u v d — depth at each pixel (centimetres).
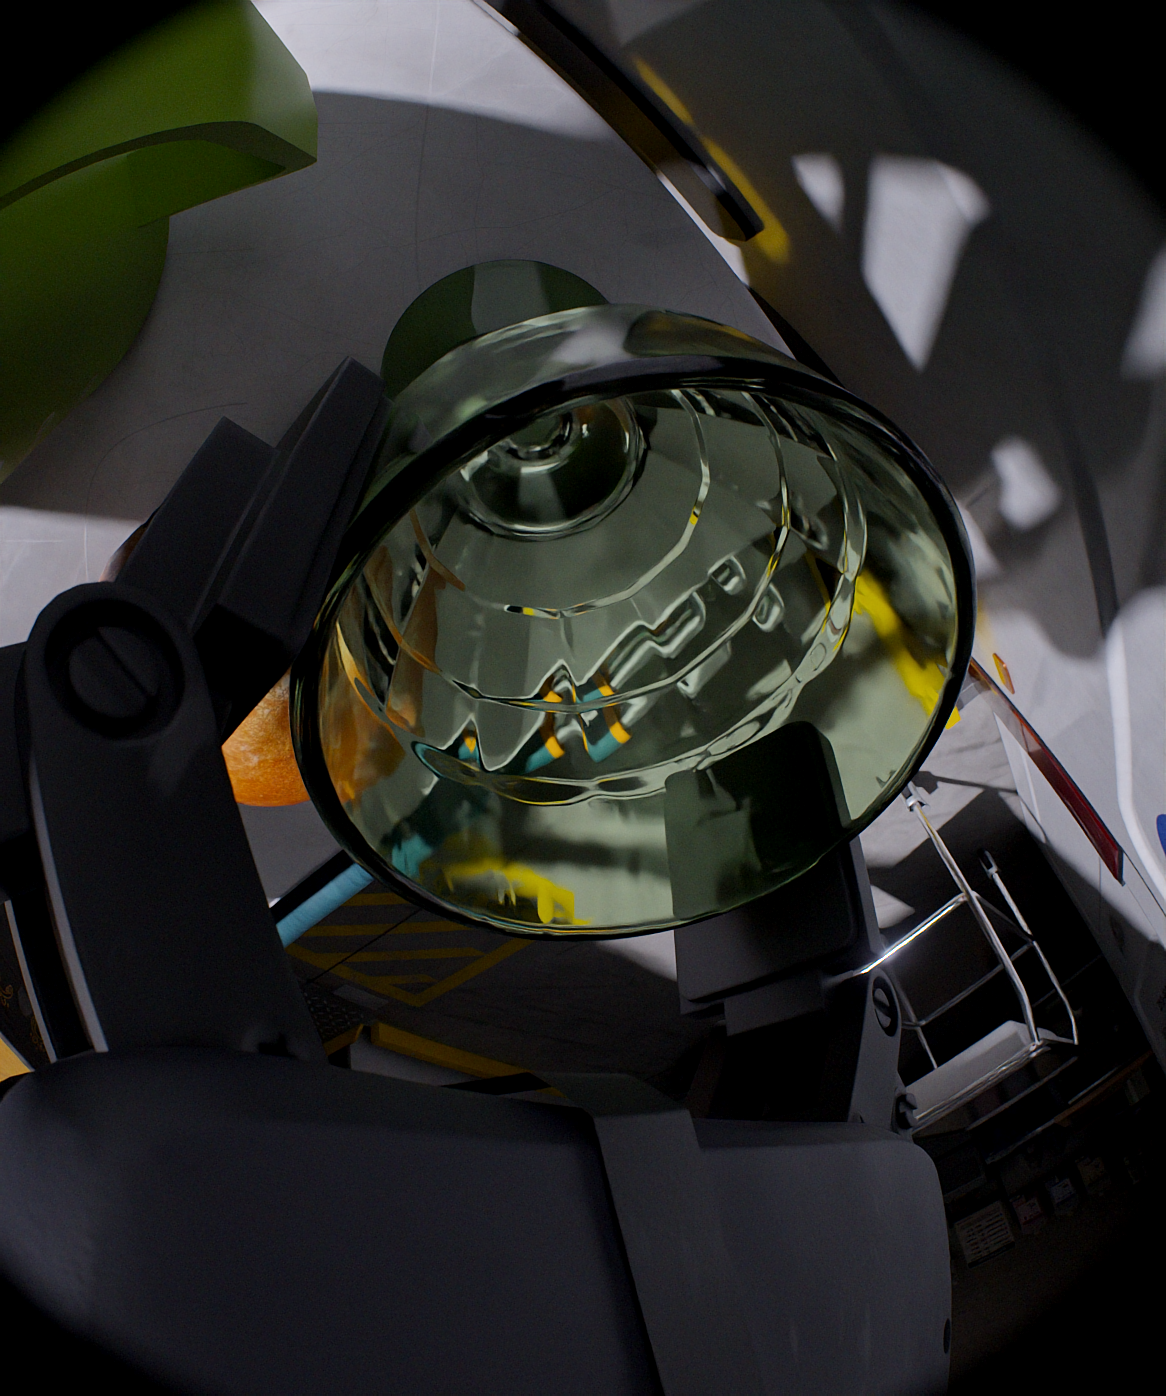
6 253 6.1
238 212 14.0
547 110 13.7
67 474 17.2
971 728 158.0
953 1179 302.4
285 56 6.3
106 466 17.5
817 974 9.1
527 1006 199.2
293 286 15.7
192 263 14.5
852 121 30.6
